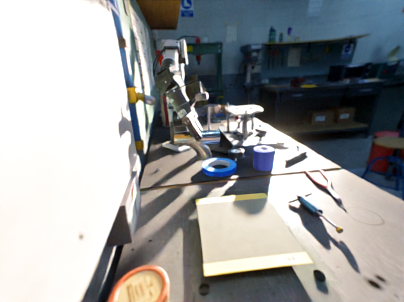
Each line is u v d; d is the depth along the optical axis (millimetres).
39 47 216
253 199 599
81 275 252
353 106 4246
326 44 3924
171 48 838
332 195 637
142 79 867
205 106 1515
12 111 172
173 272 416
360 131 4140
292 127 3884
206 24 3542
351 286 393
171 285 392
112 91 428
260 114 4153
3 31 185
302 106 4271
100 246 305
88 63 321
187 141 771
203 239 468
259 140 965
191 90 2835
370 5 3887
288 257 421
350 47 4009
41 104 203
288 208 584
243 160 884
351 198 622
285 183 705
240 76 3891
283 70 3947
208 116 1227
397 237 498
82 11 332
